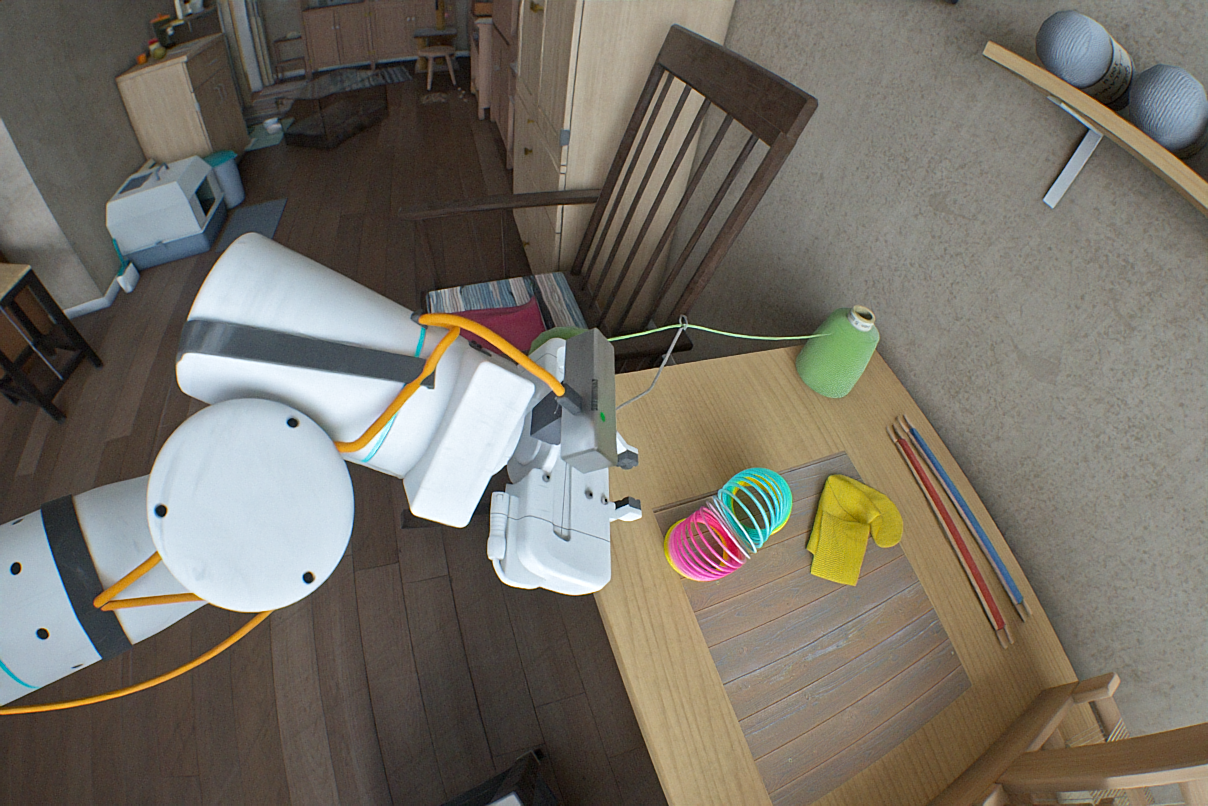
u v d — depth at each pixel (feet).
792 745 1.298
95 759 1.900
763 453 2.019
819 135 2.620
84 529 0.522
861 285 2.637
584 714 3.237
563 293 3.807
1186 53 0.697
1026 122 1.415
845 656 1.509
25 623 0.386
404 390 0.735
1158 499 1.177
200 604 0.744
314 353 0.641
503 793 1.377
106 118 4.139
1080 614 1.512
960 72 1.614
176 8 5.119
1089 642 1.453
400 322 0.782
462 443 0.786
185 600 0.619
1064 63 0.868
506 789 1.447
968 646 1.566
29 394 3.010
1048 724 1.163
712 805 1.162
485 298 3.637
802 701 1.395
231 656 2.865
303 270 0.667
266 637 3.048
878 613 1.626
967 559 1.784
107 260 4.648
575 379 0.929
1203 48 0.632
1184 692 0.969
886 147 2.182
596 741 3.121
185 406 4.119
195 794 2.107
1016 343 1.759
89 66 3.436
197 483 0.494
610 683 3.418
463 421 0.775
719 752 1.270
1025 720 1.298
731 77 2.189
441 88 10.912
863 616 1.613
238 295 0.568
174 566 0.453
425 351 0.795
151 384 4.172
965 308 1.992
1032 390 1.717
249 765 2.405
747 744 1.293
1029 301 1.653
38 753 1.652
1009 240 1.676
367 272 5.841
